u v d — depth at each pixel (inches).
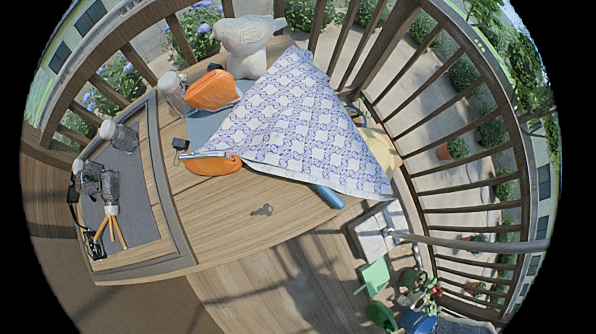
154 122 10.80
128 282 7.60
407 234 24.55
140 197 9.68
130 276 7.51
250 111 11.59
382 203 37.93
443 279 25.89
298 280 33.20
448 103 18.11
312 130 11.37
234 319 29.06
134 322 8.68
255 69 11.40
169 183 10.25
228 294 31.02
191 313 23.31
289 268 33.84
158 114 11.44
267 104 11.67
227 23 7.32
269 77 11.96
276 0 11.51
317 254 34.97
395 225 32.75
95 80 7.11
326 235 36.13
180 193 10.22
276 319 30.00
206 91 8.75
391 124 64.40
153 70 65.38
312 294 32.38
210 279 31.62
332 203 10.00
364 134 31.67
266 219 10.27
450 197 58.61
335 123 11.45
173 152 10.84
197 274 31.58
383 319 24.33
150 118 10.87
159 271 8.19
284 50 13.64
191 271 8.95
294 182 10.92
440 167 24.42
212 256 9.40
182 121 11.44
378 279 33.61
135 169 10.13
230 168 9.45
